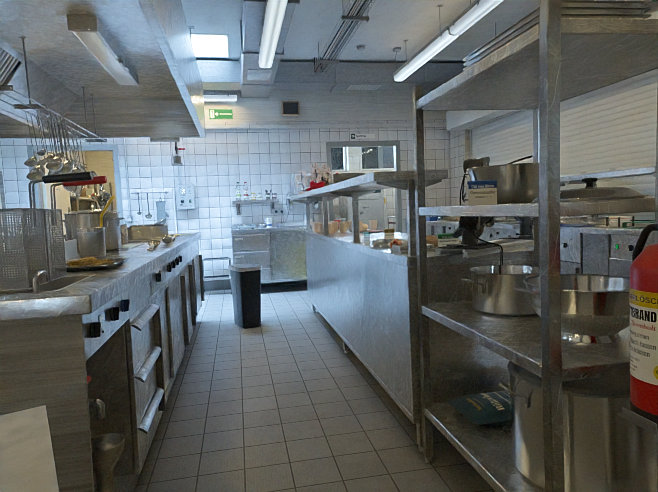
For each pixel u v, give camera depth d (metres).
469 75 1.553
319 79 6.418
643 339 1.076
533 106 2.078
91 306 1.231
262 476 2.077
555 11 1.168
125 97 5.151
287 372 3.372
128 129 5.176
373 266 2.663
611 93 4.508
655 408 1.066
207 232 7.012
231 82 6.221
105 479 1.517
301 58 6.320
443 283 2.153
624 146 4.391
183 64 3.107
